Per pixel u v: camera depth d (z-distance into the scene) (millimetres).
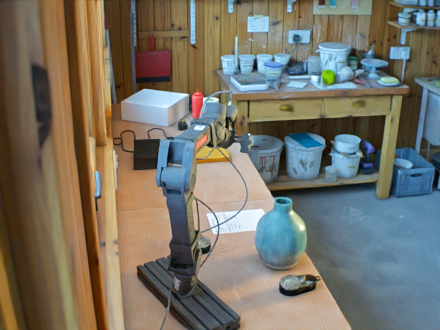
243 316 1541
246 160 2526
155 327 1492
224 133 1680
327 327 1496
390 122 3813
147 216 2051
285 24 3984
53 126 284
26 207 295
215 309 1501
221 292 1641
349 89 3621
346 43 4130
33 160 286
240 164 2485
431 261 3306
